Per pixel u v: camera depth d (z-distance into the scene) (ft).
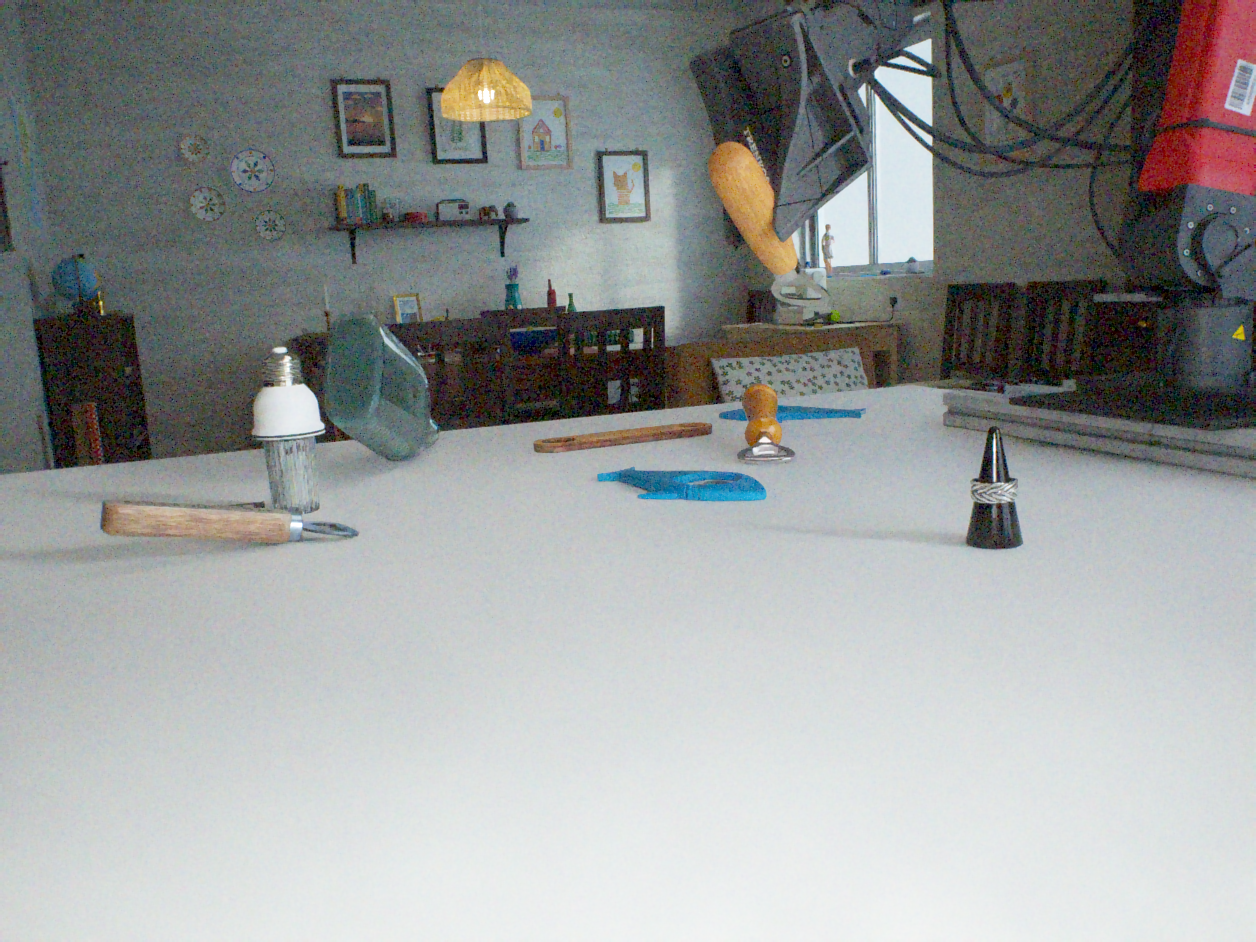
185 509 2.012
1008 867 0.852
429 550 2.021
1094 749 1.047
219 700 1.313
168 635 1.587
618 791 1.018
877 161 18.524
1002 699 1.180
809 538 1.945
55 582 1.943
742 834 0.926
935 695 1.201
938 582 1.629
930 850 0.884
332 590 1.781
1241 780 0.970
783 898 0.828
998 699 1.180
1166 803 0.937
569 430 3.595
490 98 14.579
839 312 18.420
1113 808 0.934
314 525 2.194
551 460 2.992
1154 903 0.794
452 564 1.907
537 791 1.027
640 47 21.144
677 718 1.179
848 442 3.005
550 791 1.026
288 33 18.891
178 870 0.921
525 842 0.934
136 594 1.828
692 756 1.083
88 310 16.881
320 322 19.750
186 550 2.139
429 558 1.960
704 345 9.039
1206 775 0.983
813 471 2.598
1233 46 2.435
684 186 21.864
